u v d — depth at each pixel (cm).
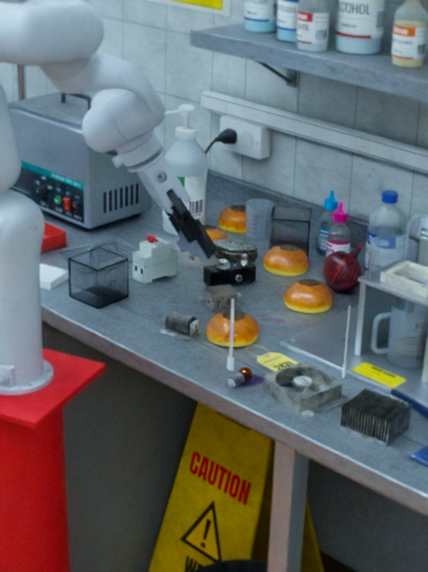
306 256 220.3
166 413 243.5
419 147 215.3
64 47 159.2
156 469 246.7
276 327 197.2
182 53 253.5
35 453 181.3
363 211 229.4
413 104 213.5
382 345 190.1
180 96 257.7
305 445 164.4
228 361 181.5
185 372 181.1
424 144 214.3
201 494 240.3
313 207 237.2
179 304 204.8
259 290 211.6
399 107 216.0
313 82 229.3
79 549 235.8
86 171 229.1
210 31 218.8
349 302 207.8
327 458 161.9
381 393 176.4
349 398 174.7
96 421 228.0
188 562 243.1
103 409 228.5
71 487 228.3
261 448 228.6
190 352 187.6
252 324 190.5
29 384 179.1
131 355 187.8
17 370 177.5
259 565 223.8
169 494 252.8
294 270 217.6
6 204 167.9
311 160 235.5
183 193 200.6
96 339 193.6
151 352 187.1
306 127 230.6
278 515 178.2
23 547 187.7
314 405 171.3
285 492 175.5
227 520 235.2
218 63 246.5
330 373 182.1
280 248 219.8
